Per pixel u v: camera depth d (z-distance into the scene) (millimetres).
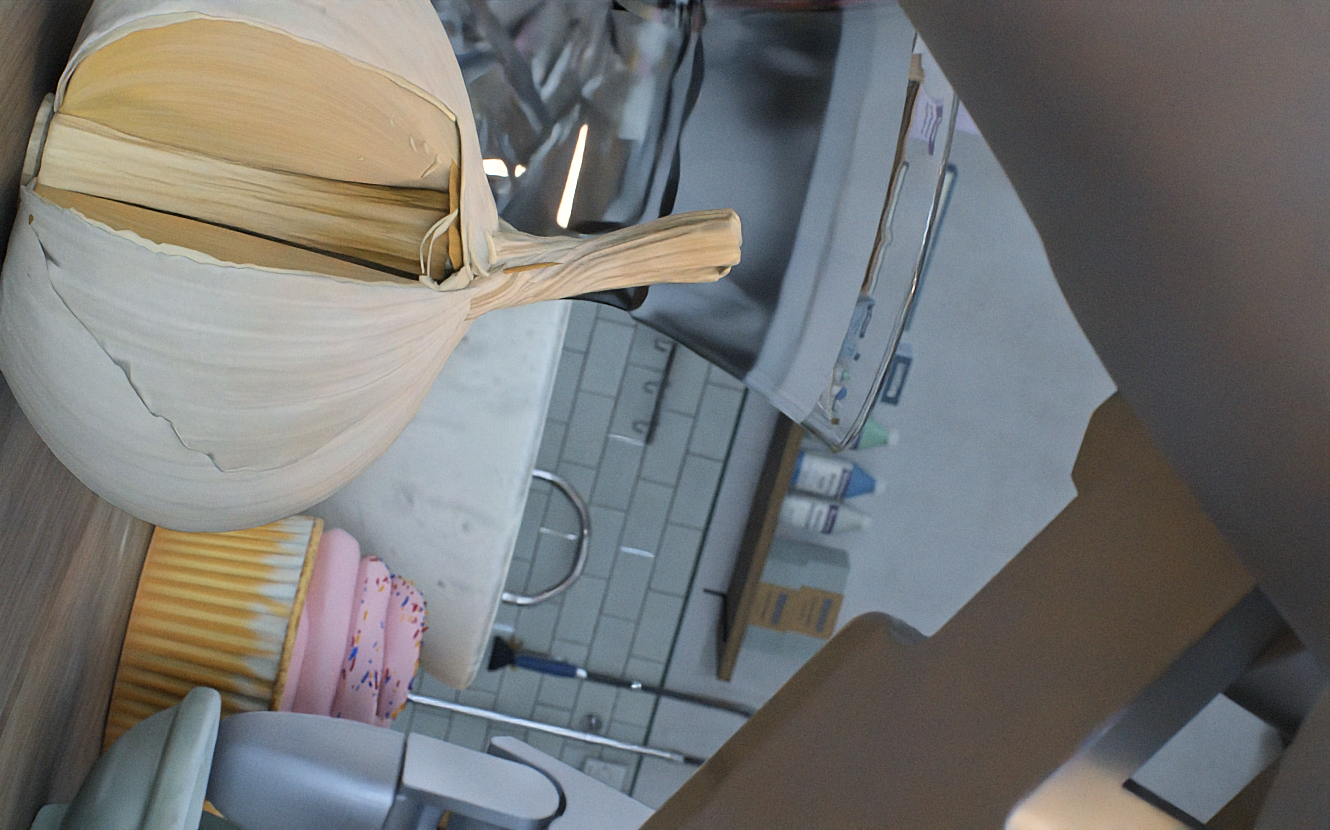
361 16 276
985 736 144
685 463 6080
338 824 515
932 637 150
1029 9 129
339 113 281
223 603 589
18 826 450
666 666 6268
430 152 285
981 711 145
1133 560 143
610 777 6366
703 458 6075
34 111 287
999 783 142
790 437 5830
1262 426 121
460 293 288
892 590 6202
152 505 284
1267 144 121
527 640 6250
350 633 596
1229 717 6313
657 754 6276
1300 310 120
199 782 511
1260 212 121
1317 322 119
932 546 6159
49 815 472
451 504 645
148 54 278
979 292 5930
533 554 6171
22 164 287
